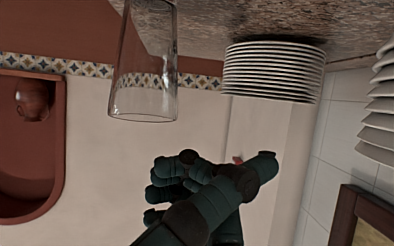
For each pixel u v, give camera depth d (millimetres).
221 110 1550
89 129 1479
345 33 308
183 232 81
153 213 148
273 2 235
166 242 78
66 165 1503
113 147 1515
